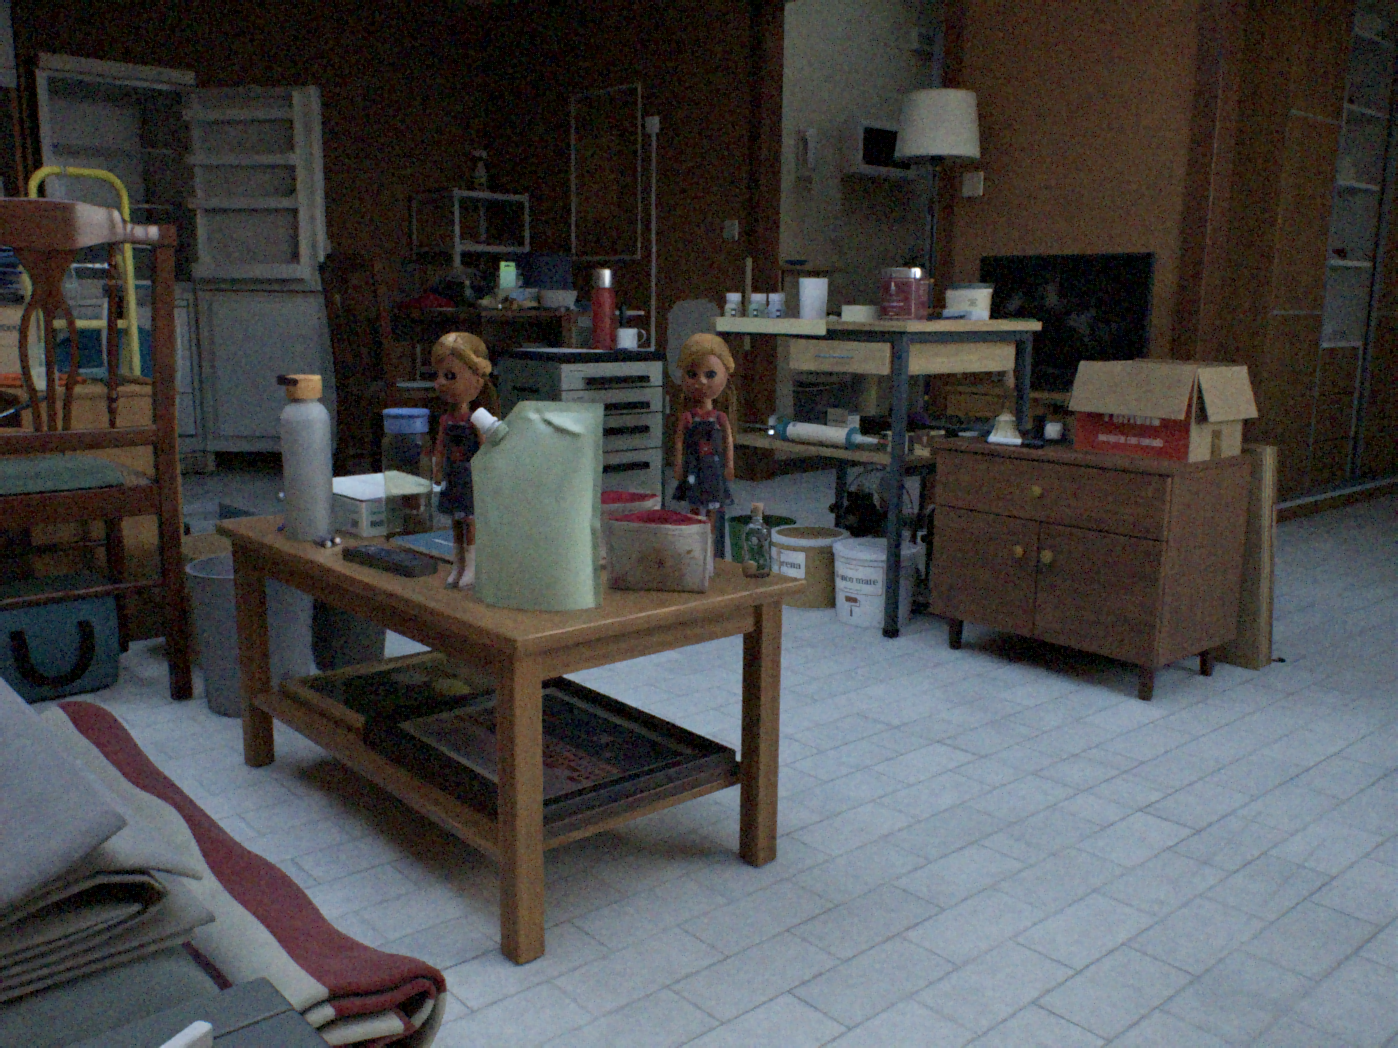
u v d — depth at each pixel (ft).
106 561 9.036
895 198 19.407
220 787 6.536
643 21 18.606
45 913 2.169
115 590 7.641
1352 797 6.590
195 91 16.724
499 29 21.515
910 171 19.057
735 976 4.769
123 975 2.155
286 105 16.532
